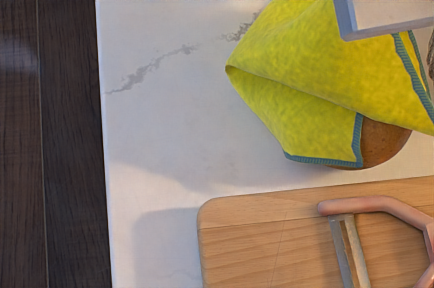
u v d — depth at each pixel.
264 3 0.720
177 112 0.694
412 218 0.639
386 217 0.648
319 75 0.614
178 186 0.678
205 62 0.706
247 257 0.641
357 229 0.646
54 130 1.679
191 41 0.710
